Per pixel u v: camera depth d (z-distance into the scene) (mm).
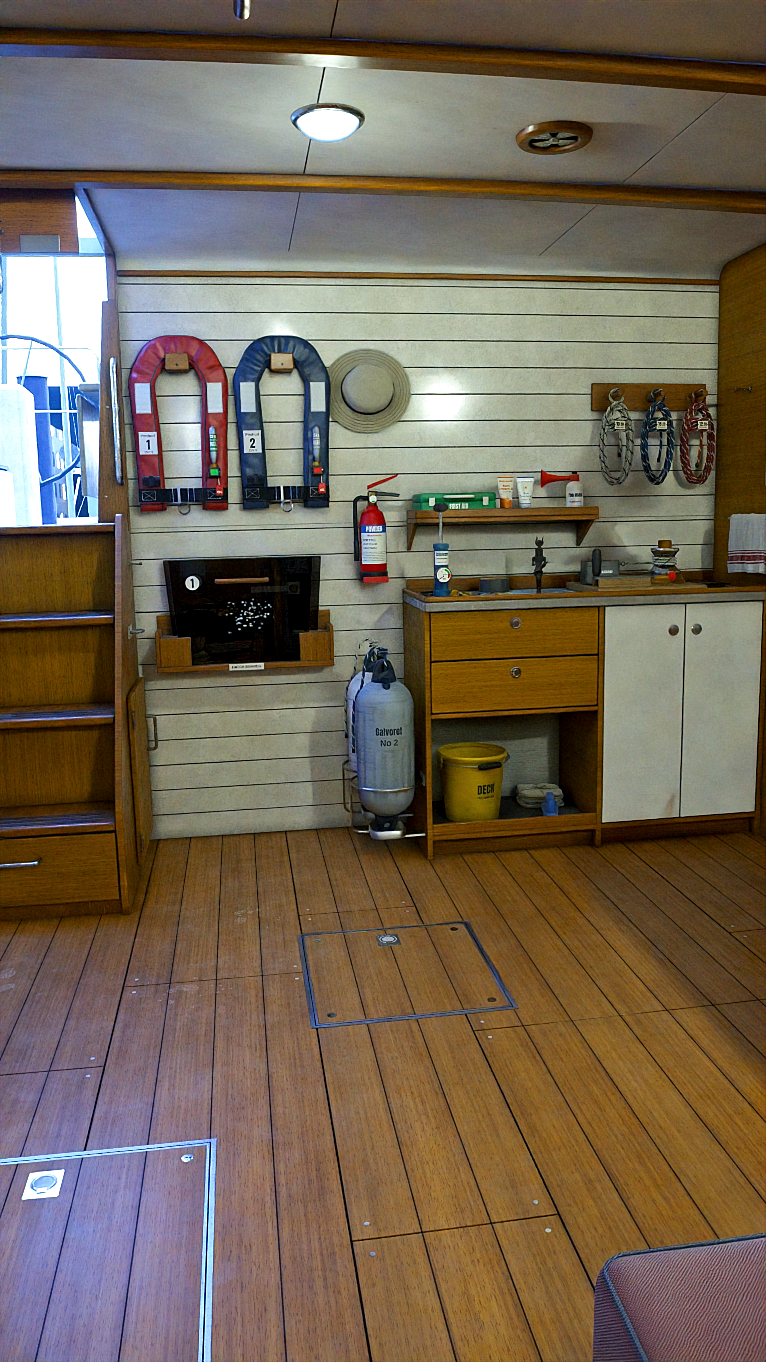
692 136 2315
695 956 2543
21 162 2382
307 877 3181
